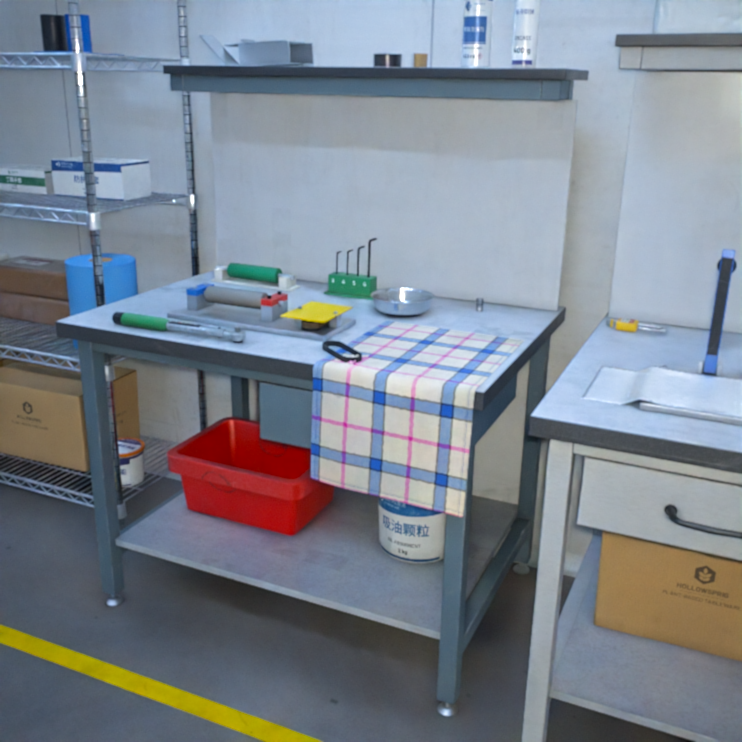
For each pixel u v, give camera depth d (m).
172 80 2.097
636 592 1.714
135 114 2.506
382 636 2.030
